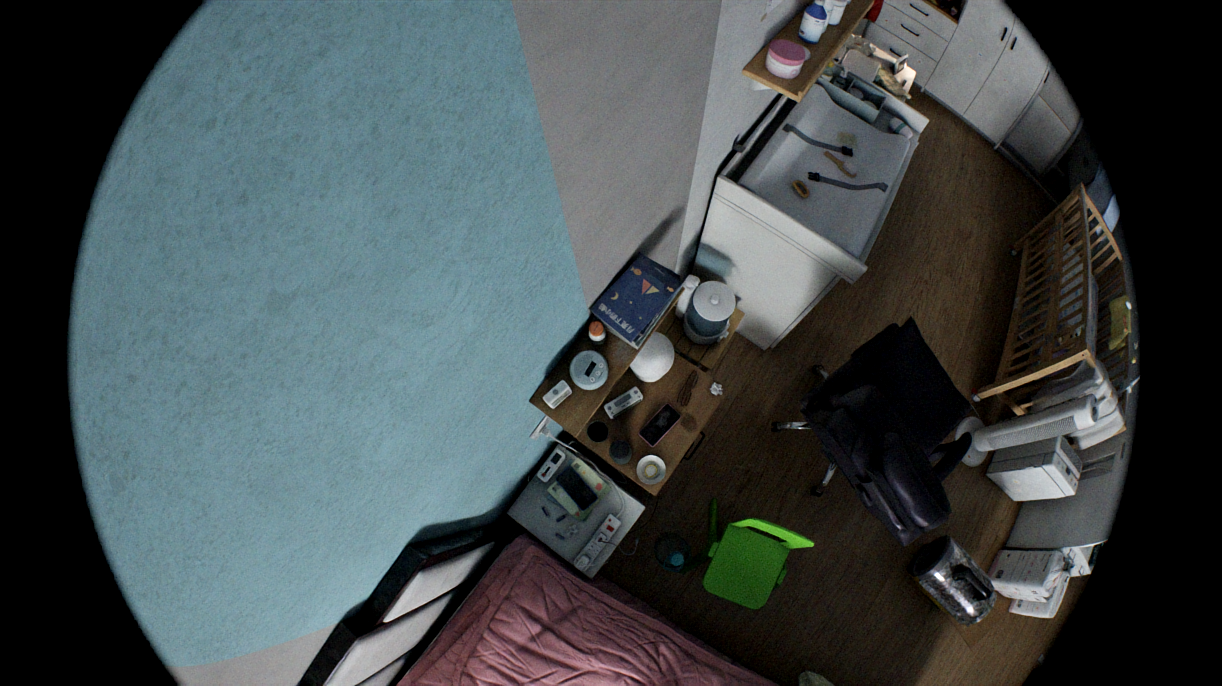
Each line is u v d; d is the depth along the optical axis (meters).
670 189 1.067
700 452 2.022
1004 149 2.359
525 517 1.601
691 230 1.546
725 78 0.899
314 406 0.441
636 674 1.274
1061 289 1.575
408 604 0.988
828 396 1.385
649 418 1.561
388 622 0.961
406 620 1.078
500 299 0.685
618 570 1.899
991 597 1.367
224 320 0.282
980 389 1.890
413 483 0.795
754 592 1.580
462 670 1.232
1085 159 1.583
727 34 0.751
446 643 1.338
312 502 0.527
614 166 0.734
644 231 1.097
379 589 0.914
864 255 1.298
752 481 1.970
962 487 1.864
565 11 0.393
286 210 0.285
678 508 1.960
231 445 0.348
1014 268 2.173
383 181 0.357
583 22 0.427
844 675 1.665
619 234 0.960
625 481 2.005
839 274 1.297
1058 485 1.359
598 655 1.267
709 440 2.035
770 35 0.957
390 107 0.311
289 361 0.374
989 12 1.445
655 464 1.513
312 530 0.559
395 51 0.277
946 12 1.825
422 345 0.571
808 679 1.313
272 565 0.500
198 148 0.187
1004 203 2.310
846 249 1.232
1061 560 1.174
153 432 0.248
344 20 0.221
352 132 0.296
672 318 1.825
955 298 2.144
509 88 0.413
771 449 2.004
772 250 1.437
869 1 1.031
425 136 0.365
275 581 0.523
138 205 0.162
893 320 2.133
